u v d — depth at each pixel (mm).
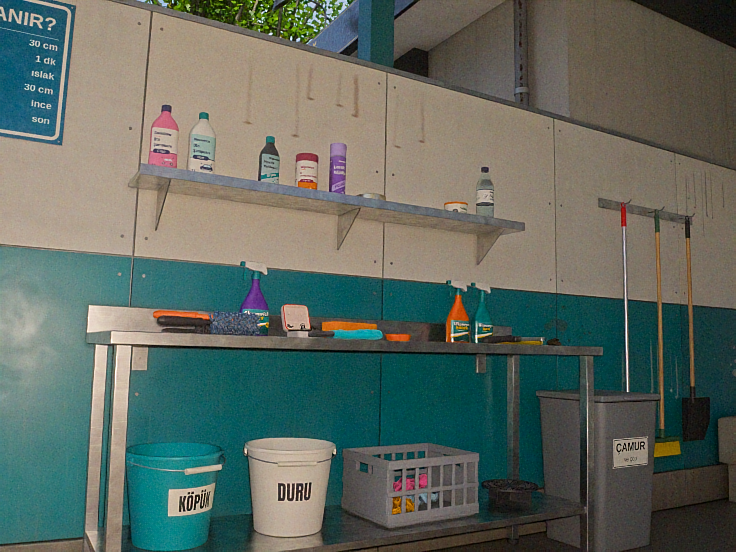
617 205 3447
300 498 1995
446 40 4514
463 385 2846
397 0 4093
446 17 4222
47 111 2103
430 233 2833
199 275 2312
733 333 3908
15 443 1972
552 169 3246
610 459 2681
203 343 1755
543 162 3219
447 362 2814
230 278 2368
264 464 2004
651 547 2752
